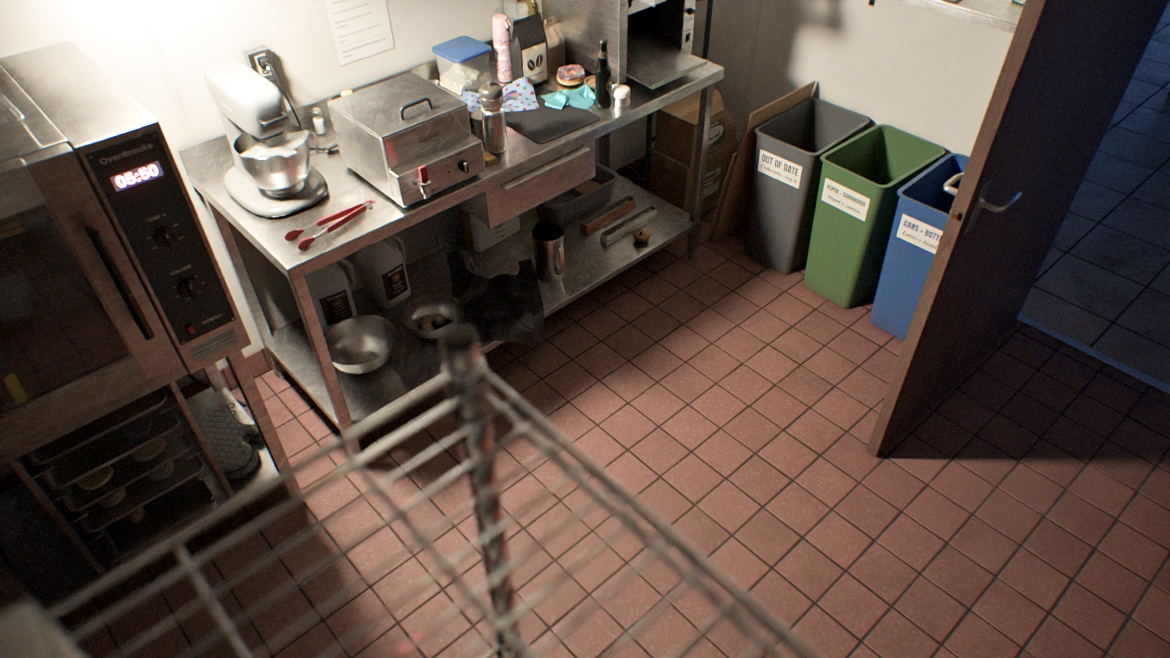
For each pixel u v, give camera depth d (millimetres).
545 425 530
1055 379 3023
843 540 2520
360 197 2384
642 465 2751
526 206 2649
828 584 2410
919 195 3005
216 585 2443
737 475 2713
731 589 441
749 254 3604
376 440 2855
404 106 2253
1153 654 2242
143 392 2062
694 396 2986
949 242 2147
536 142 2603
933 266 2219
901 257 2985
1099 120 2518
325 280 2854
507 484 2701
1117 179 4030
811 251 3319
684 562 2471
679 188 3687
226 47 2415
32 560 2330
